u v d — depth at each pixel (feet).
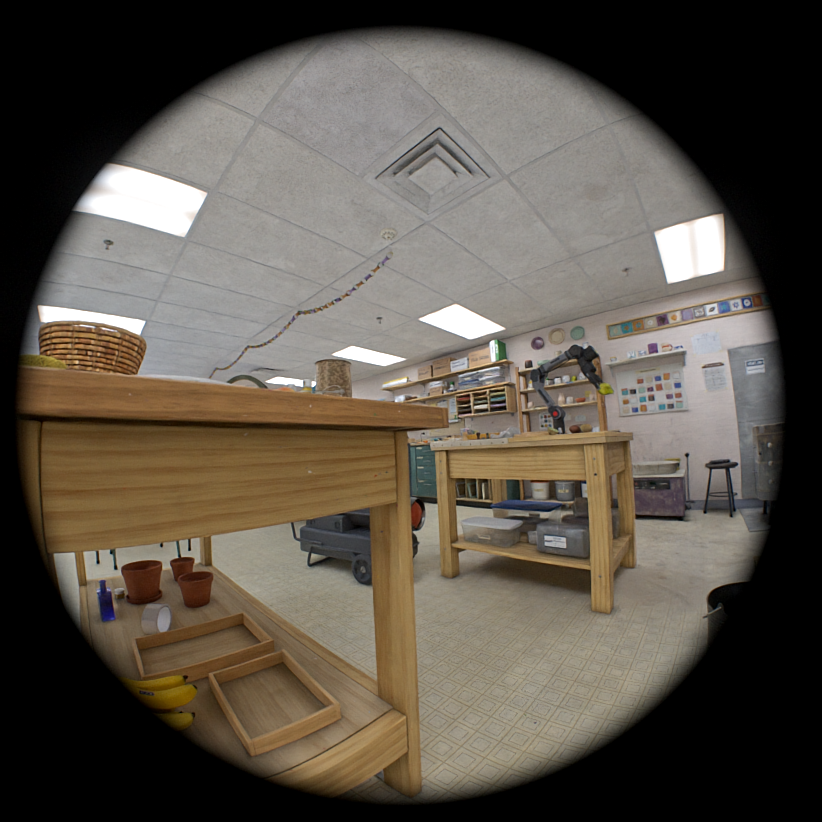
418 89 4.216
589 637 3.969
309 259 8.592
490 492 13.783
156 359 16.088
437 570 6.990
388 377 21.379
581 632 4.118
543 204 6.753
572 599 5.131
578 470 5.045
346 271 9.321
